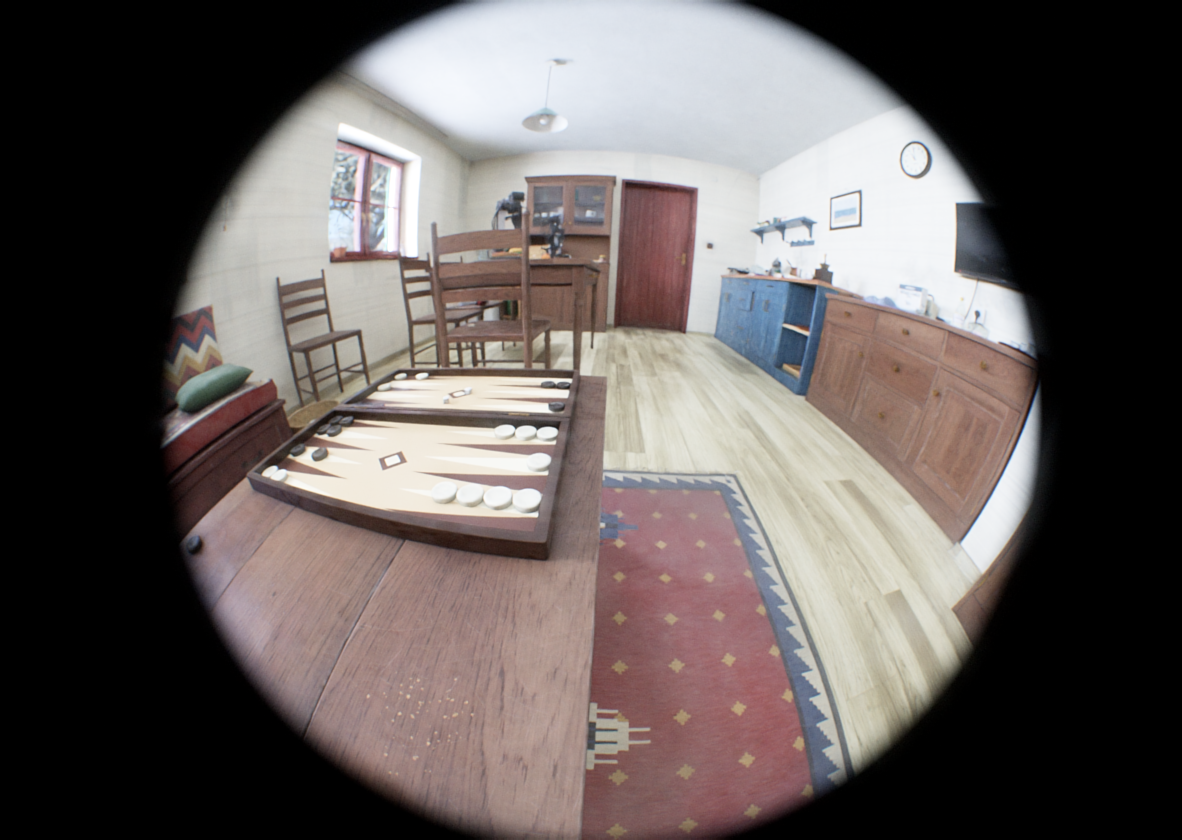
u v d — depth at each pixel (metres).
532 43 0.884
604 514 0.886
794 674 0.403
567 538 0.261
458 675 0.136
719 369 2.441
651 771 0.267
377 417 0.413
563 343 2.966
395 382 0.581
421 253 2.535
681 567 0.712
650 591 0.643
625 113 1.917
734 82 1.147
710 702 0.386
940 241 0.787
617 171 3.008
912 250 1.039
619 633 0.543
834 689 0.341
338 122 0.871
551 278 1.316
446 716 0.107
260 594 0.123
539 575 0.222
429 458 0.341
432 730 0.096
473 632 0.168
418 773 0.066
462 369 0.614
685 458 1.194
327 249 1.339
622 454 1.204
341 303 1.630
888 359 1.091
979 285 0.597
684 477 1.071
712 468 1.134
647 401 1.710
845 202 1.541
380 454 0.337
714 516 0.885
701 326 3.882
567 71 1.252
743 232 3.259
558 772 0.087
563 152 2.892
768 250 3.044
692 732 0.333
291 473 0.267
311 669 0.096
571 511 0.294
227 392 0.524
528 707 0.125
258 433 0.661
